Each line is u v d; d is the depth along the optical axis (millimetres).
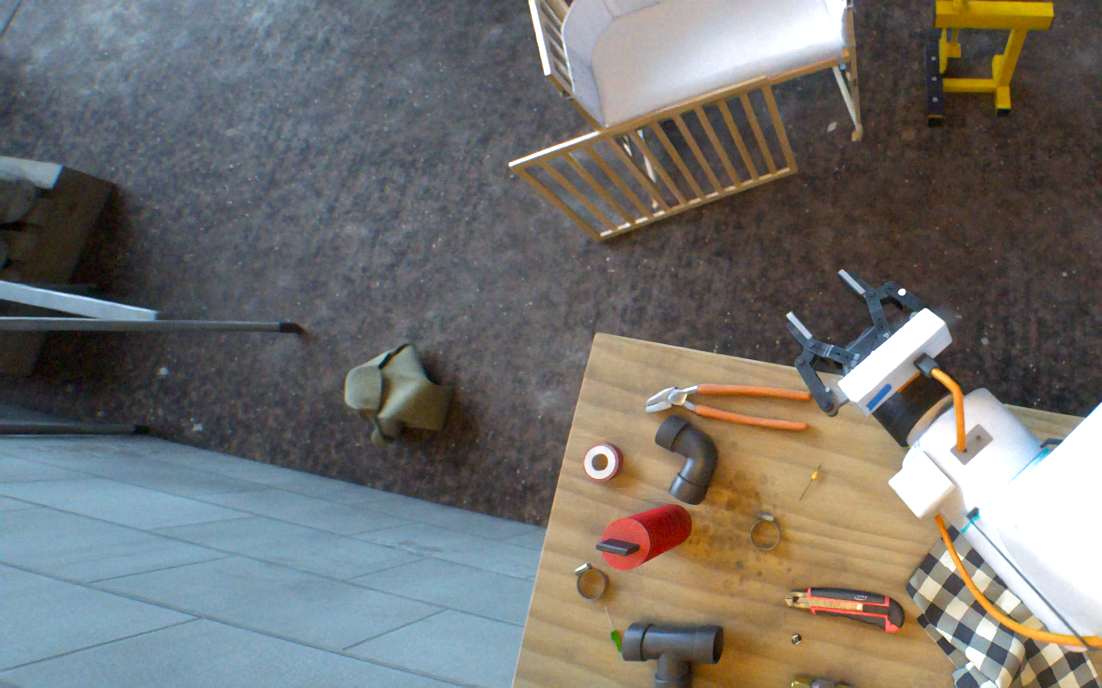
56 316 1568
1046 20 1377
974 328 1577
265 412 1519
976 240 1624
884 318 432
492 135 1682
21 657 523
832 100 1705
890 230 1628
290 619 721
